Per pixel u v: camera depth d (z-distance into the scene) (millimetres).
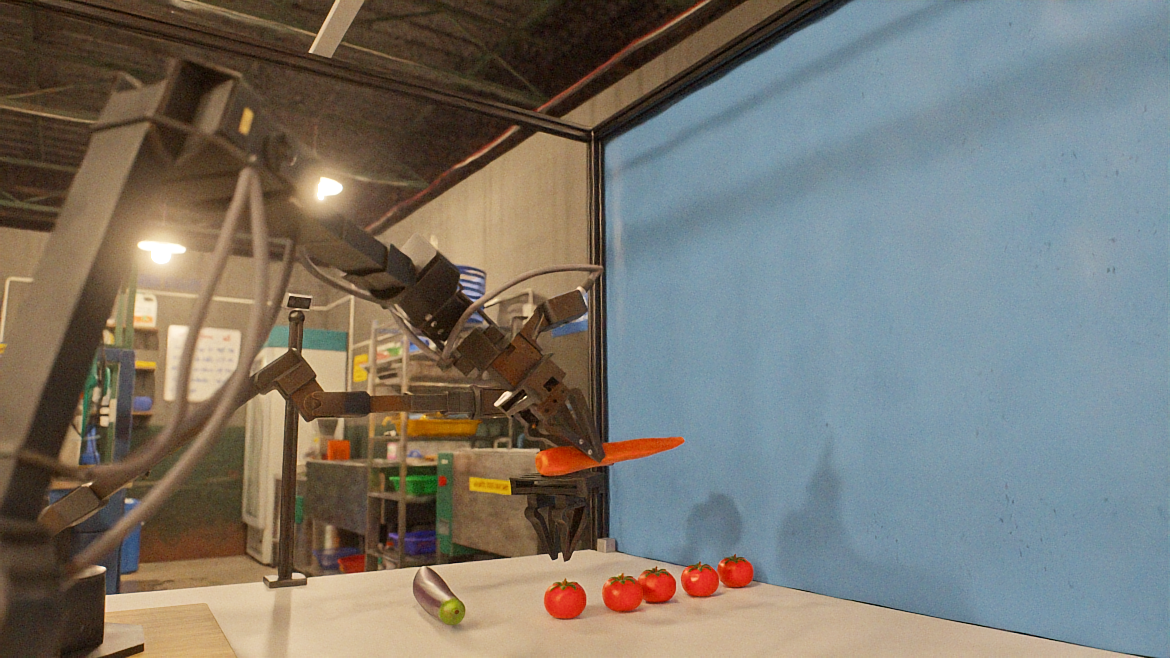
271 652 799
